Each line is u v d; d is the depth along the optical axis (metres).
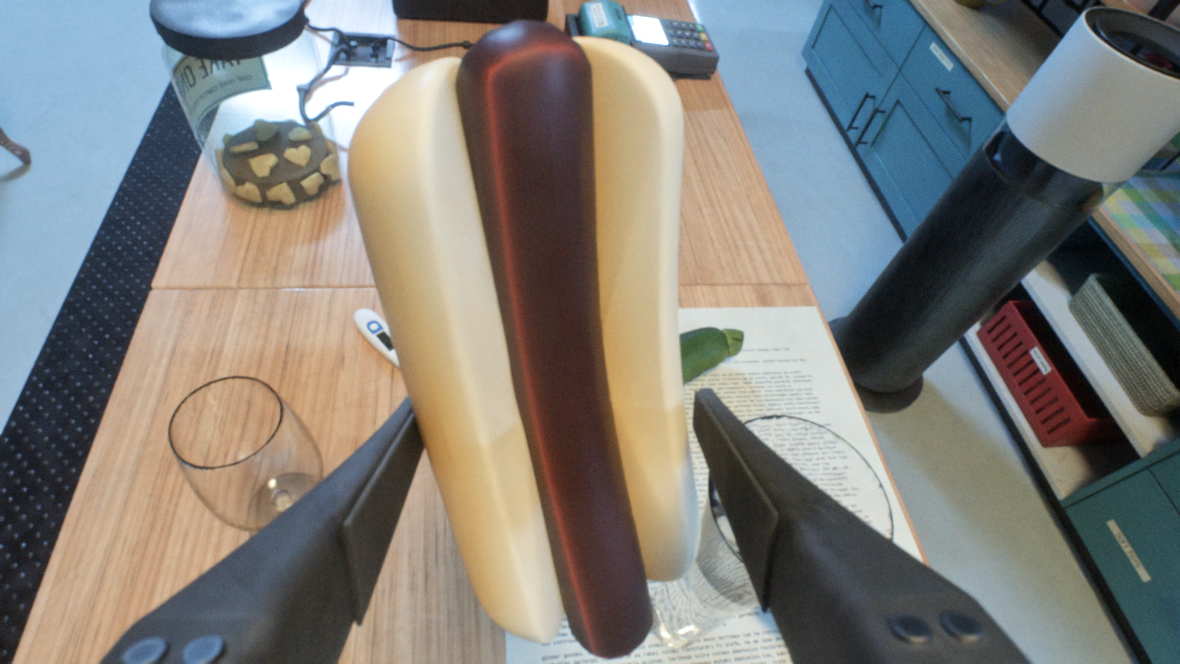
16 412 1.359
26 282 1.563
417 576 0.392
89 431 1.356
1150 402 1.336
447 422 0.122
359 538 0.100
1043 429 1.550
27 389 1.394
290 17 0.454
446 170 0.096
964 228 1.259
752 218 0.641
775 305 0.572
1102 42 0.971
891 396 1.680
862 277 1.976
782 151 2.329
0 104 1.934
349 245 0.548
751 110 2.467
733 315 0.557
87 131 1.913
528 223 0.106
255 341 0.478
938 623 0.073
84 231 1.682
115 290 1.580
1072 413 1.472
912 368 1.560
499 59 0.091
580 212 0.110
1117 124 0.999
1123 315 1.539
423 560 0.399
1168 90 0.941
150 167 1.853
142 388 0.443
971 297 1.337
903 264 1.430
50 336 1.480
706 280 0.580
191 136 1.955
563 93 0.095
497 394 0.126
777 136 2.383
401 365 0.123
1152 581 1.281
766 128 2.406
